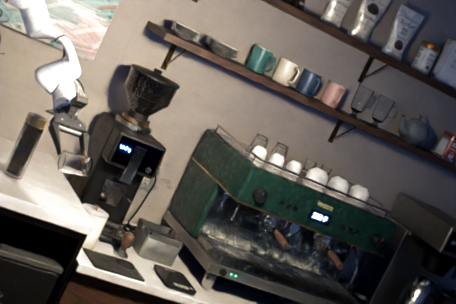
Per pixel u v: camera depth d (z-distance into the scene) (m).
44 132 3.572
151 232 3.478
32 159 3.413
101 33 3.490
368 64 4.013
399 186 4.284
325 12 3.749
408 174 4.282
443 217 4.028
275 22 3.794
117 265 3.196
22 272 2.986
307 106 3.971
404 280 4.166
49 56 3.488
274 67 3.855
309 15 3.581
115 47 3.573
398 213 4.170
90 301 3.147
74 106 2.879
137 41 3.599
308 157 4.052
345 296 3.682
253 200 3.384
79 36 3.462
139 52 3.616
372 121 4.119
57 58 3.502
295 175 3.591
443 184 4.377
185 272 3.515
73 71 2.900
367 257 4.250
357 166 4.163
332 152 4.090
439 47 4.131
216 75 3.768
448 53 4.010
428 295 3.991
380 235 3.635
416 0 4.011
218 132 3.763
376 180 4.225
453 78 4.057
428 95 4.188
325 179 3.649
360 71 4.016
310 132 4.016
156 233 3.487
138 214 3.829
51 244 3.219
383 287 4.134
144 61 3.635
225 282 3.639
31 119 3.023
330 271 3.850
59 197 3.104
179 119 3.767
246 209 3.607
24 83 3.484
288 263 3.759
